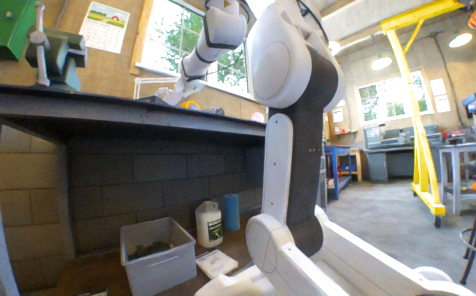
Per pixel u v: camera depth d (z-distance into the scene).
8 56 0.395
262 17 0.316
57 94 0.240
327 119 4.042
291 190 0.314
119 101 0.336
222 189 1.378
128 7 0.898
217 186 1.345
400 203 1.464
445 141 1.888
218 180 1.359
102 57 0.796
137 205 0.892
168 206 1.035
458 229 0.658
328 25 2.695
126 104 0.360
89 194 0.710
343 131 3.697
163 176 1.036
